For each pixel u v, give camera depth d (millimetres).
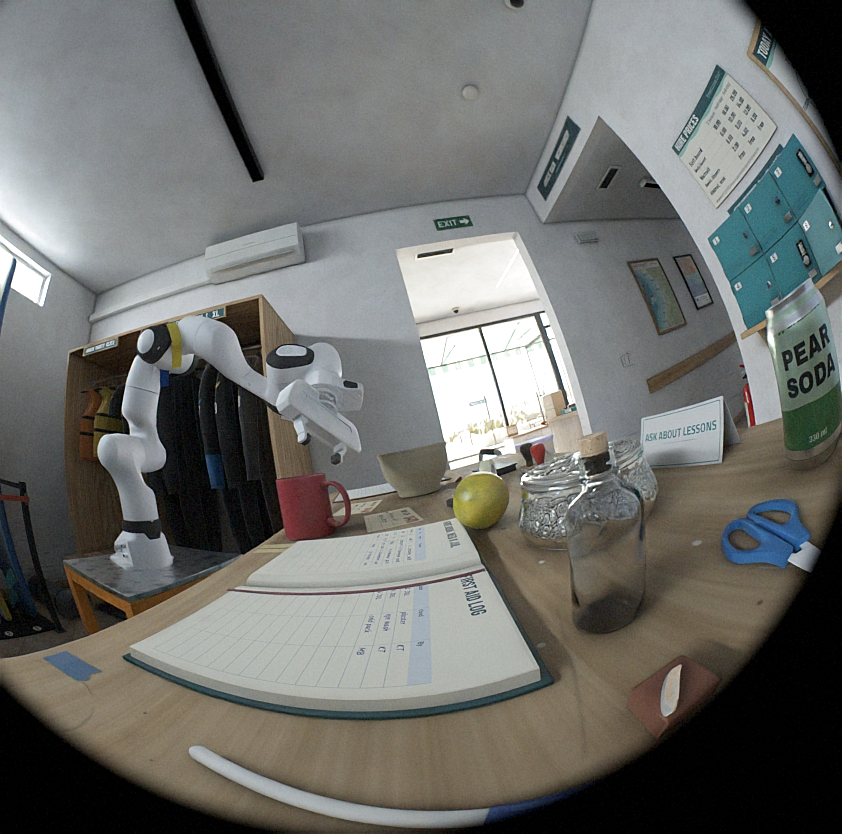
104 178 1469
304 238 2500
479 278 4019
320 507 424
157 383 785
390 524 424
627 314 2054
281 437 1450
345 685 76
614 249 2278
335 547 308
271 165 1878
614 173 1784
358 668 90
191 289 2430
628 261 2202
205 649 98
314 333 2200
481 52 1249
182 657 84
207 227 2258
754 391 612
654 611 57
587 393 1884
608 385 1882
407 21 1067
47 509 1306
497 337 6158
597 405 1844
